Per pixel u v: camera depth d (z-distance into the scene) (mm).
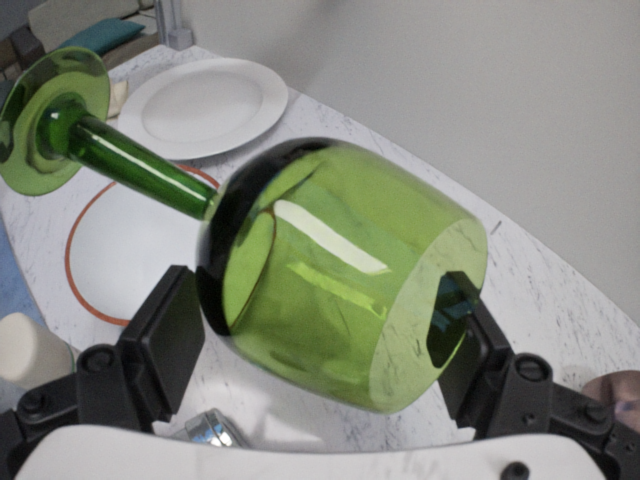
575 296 350
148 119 422
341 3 356
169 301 86
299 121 468
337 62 427
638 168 241
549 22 224
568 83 251
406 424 265
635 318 329
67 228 338
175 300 89
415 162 443
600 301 348
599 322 331
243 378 277
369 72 407
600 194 293
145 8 1682
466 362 80
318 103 496
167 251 327
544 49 247
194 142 383
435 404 276
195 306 106
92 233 284
